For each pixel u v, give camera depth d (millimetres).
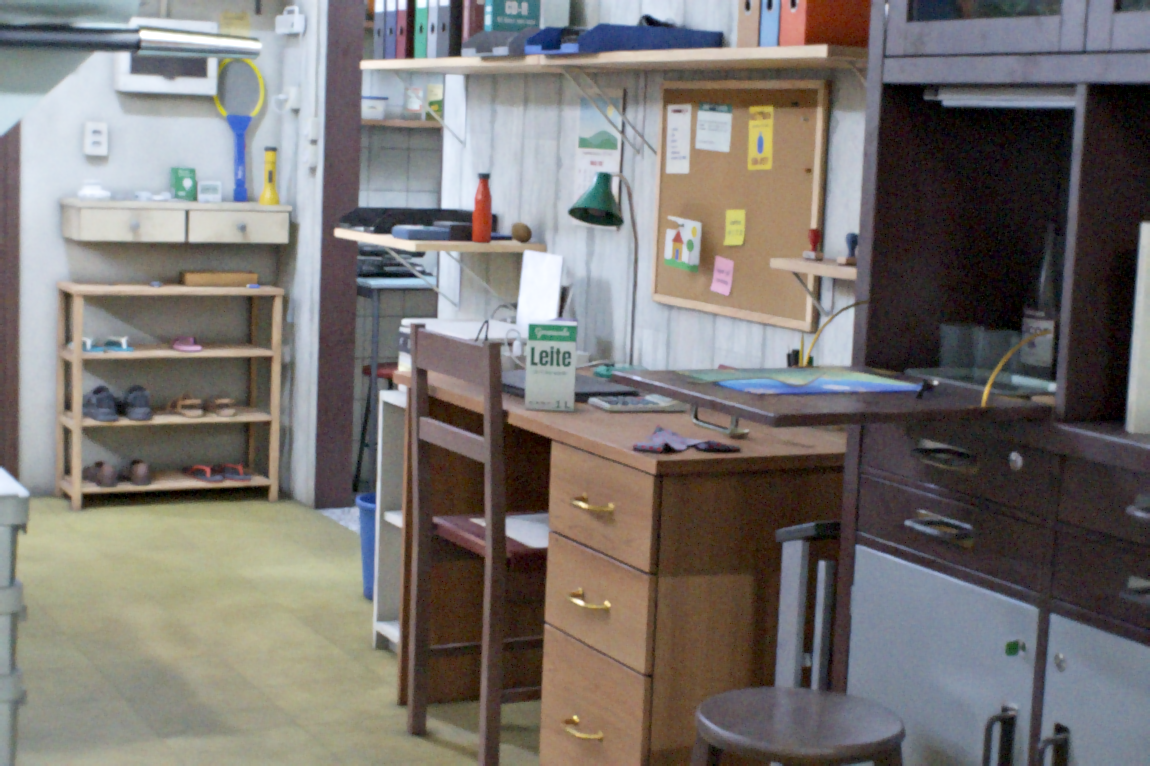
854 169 3814
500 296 5039
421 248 4862
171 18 6649
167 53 300
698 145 4311
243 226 6547
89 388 6687
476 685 4503
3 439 6578
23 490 3184
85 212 6338
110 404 6442
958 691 2933
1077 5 2671
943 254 3168
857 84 3799
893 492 3069
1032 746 2783
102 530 6147
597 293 4777
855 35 3486
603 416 3786
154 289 6447
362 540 5388
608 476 3469
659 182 4462
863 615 3146
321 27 6480
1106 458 2609
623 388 4045
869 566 3129
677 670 3393
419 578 4178
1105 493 2642
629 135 4618
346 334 6587
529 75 5089
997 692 2852
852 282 3827
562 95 4923
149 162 6679
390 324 7153
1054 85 2795
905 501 3041
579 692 3586
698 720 2877
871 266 3108
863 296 3125
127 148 6639
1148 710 2576
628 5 4609
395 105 7052
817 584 3502
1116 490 2623
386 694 4511
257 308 6883
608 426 3660
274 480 6724
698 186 4315
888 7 3054
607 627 3484
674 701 3398
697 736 2915
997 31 2823
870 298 3115
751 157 4120
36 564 5647
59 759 3955
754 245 4117
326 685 4562
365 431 6932
